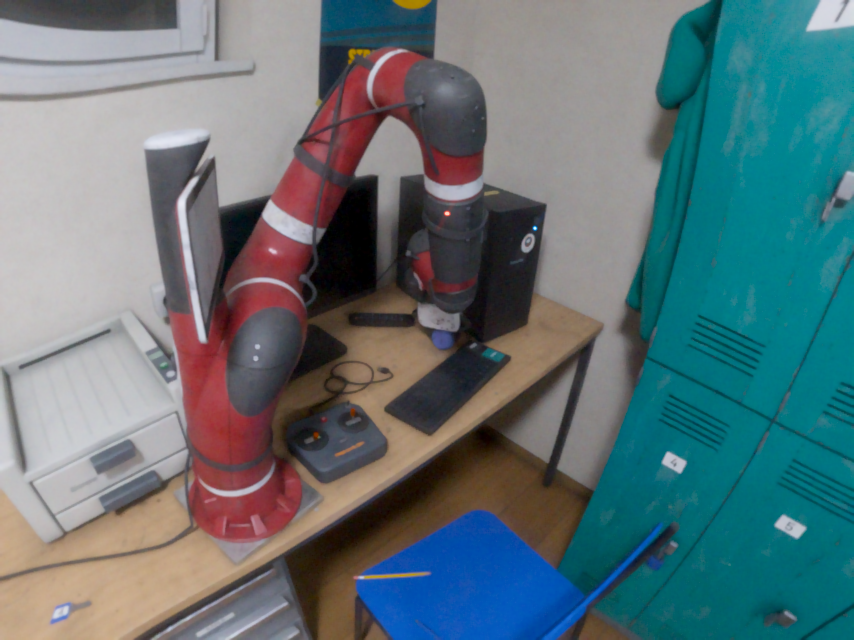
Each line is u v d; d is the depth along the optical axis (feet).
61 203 2.521
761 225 2.125
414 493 5.649
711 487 2.785
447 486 5.775
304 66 3.463
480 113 1.898
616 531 3.532
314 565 4.625
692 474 2.882
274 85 3.359
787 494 2.360
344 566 4.656
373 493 2.763
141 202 2.978
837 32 1.607
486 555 3.368
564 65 4.050
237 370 1.891
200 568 2.097
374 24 3.720
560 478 5.814
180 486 2.565
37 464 1.880
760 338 2.308
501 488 5.774
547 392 5.576
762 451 2.444
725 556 2.797
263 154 3.565
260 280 2.134
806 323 2.069
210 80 2.964
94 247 2.823
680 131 2.707
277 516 2.396
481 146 2.020
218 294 1.931
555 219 4.761
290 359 2.019
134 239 3.044
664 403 2.922
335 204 2.416
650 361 2.920
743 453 2.551
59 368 2.577
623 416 4.880
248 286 2.086
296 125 3.665
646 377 2.975
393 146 4.506
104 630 1.705
